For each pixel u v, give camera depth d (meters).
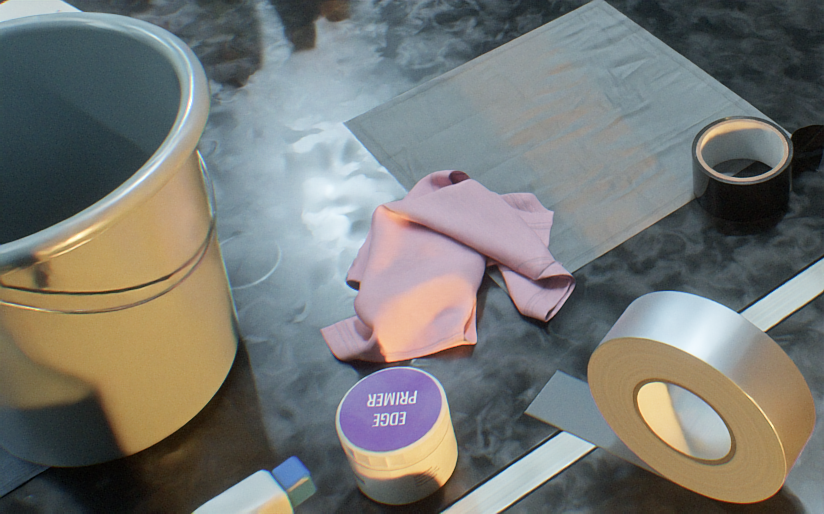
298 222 1.241
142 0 1.548
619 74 1.388
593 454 1.021
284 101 1.385
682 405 0.992
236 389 1.090
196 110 0.946
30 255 0.845
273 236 1.228
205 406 1.078
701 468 0.966
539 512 0.984
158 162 0.902
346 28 1.482
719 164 1.270
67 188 1.123
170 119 1.058
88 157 1.113
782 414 0.897
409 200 1.209
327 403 1.074
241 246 1.221
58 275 0.888
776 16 1.454
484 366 1.095
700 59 1.402
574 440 1.032
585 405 1.057
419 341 1.114
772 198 1.200
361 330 1.130
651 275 1.164
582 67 1.400
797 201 1.226
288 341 1.128
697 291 1.146
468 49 1.438
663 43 1.426
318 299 1.164
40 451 1.009
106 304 0.928
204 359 1.043
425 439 0.962
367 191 1.269
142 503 1.009
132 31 1.029
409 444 0.957
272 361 1.111
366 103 1.375
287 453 1.038
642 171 1.269
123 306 0.910
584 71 1.395
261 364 1.110
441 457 0.989
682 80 1.374
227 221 1.248
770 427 0.889
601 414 1.050
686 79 1.375
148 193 0.890
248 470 1.027
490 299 1.152
